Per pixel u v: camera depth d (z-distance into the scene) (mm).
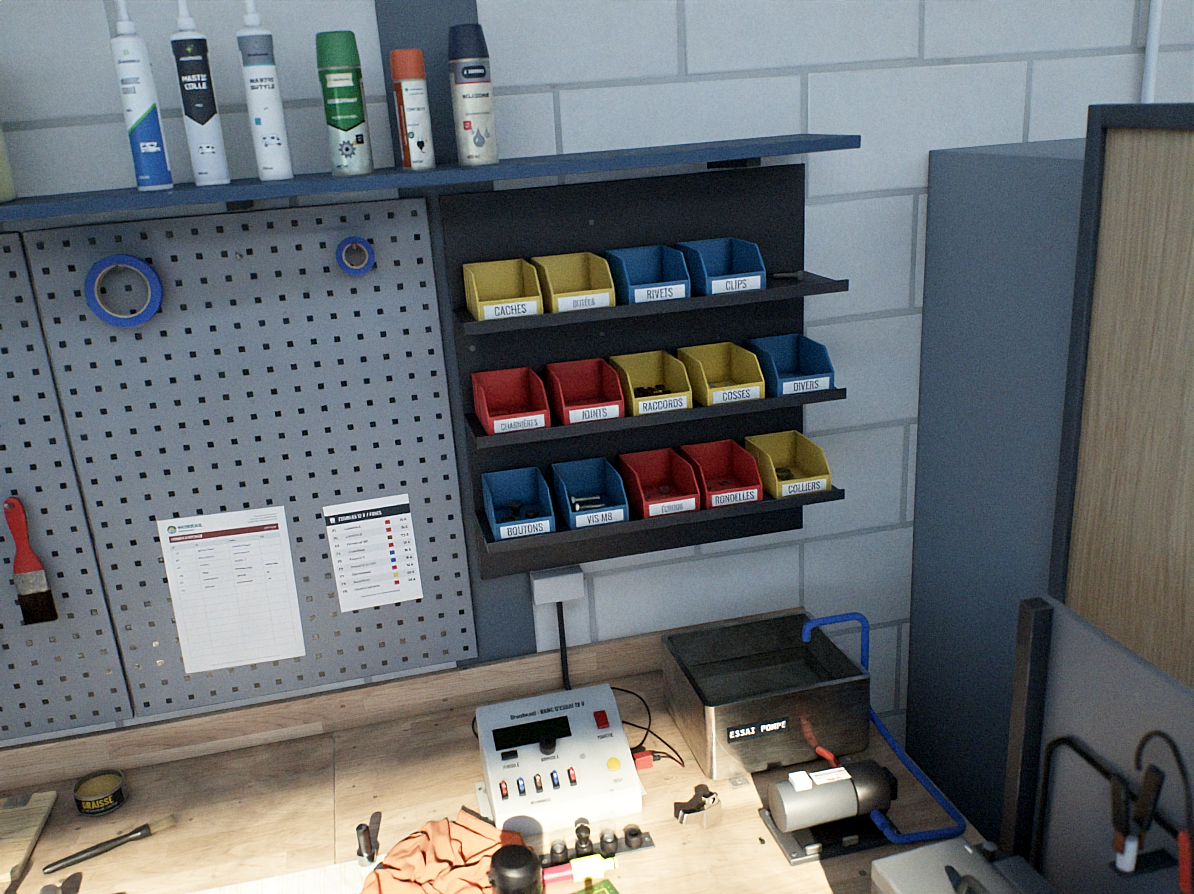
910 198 1951
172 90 1616
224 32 1608
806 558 2139
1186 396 1359
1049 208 1620
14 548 1751
